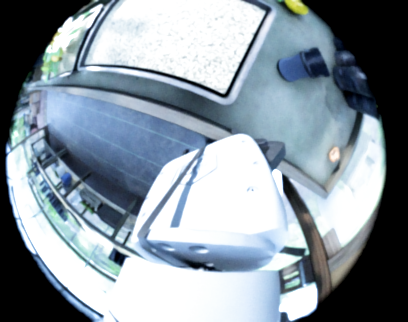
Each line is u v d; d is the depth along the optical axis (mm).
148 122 1056
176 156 1183
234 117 218
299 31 74
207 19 96
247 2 55
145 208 77
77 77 189
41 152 1127
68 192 1007
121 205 1798
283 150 95
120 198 1698
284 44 116
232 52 125
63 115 1119
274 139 224
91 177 1632
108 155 1317
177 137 1090
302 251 306
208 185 65
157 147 1165
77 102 999
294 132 207
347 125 139
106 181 1572
